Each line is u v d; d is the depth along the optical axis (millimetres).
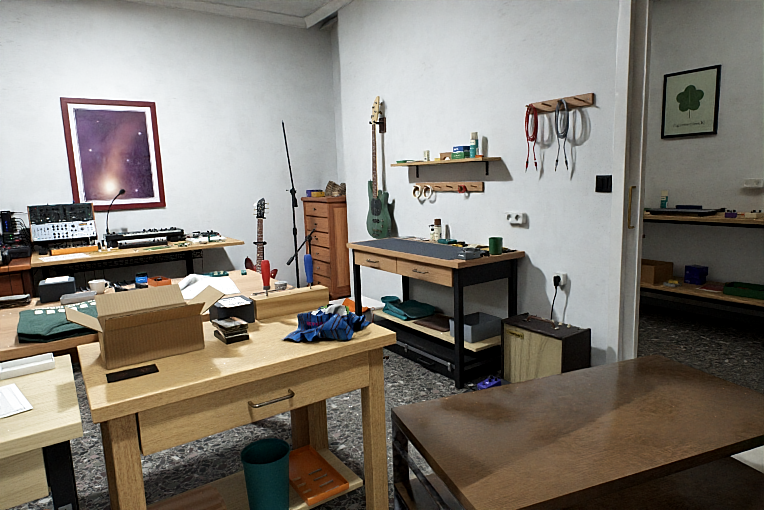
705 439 1420
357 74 4300
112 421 1100
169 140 4337
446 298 3663
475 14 3113
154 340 1321
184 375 1213
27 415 1073
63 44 3837
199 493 1604
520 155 2950
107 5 3972
